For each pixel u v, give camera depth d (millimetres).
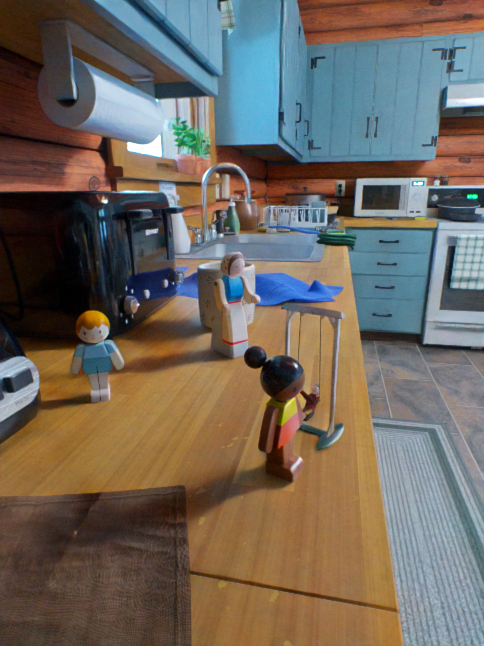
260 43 1883
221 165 1586
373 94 2979
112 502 269
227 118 2003
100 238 520
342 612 199
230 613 199
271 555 231
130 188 1223
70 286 527
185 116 1865
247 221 2154
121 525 250
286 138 2132
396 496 1601
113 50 761
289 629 191
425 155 3041
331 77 3003
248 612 199
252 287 608
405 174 3394
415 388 2493
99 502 269
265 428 271
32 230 514
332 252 1386
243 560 228
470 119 3183
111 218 531
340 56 2954
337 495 276
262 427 272
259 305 741
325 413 378
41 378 454
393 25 3128
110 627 192
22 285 537
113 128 768
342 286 886
